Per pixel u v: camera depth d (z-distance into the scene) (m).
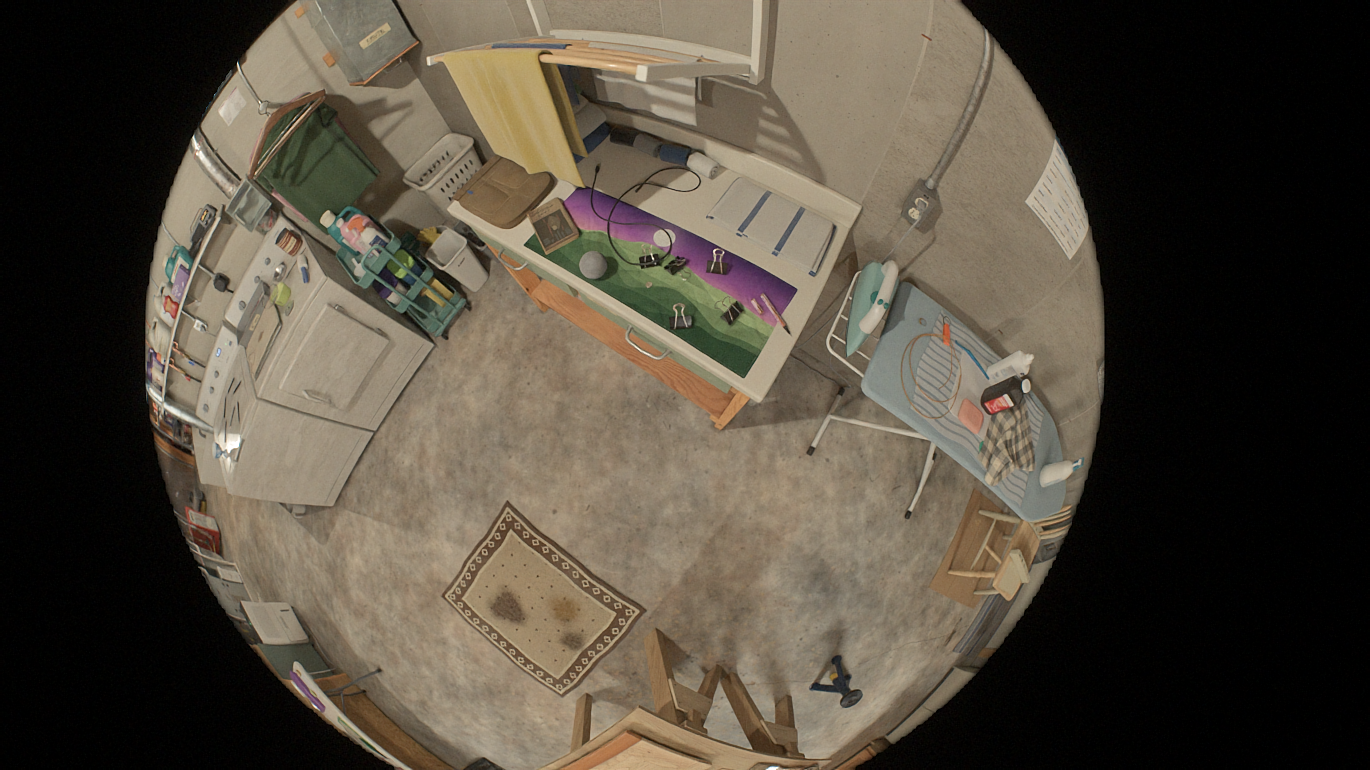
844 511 1.355
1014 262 0.488
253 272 1.166
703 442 1.587
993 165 0.385
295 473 1.358
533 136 0.728
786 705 0.933
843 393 1.526
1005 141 0.312
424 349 1.912
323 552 1.629
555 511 1.576
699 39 0.651
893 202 0.695
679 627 1.296
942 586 1.052
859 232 0.861
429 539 1.599
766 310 0.814
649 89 0.674
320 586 1.534
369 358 1.545
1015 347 0.631
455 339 1.996
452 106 1.636
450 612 1.436
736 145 0.906
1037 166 0.261
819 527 1.354
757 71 0.609
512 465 1.685
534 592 1.437
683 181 0.993
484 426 1.779
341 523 1.692
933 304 0.742
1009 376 0.545
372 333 1.497
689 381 1.480
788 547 1.351
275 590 1.521
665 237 0.928
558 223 0.985
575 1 0.692
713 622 1.280
